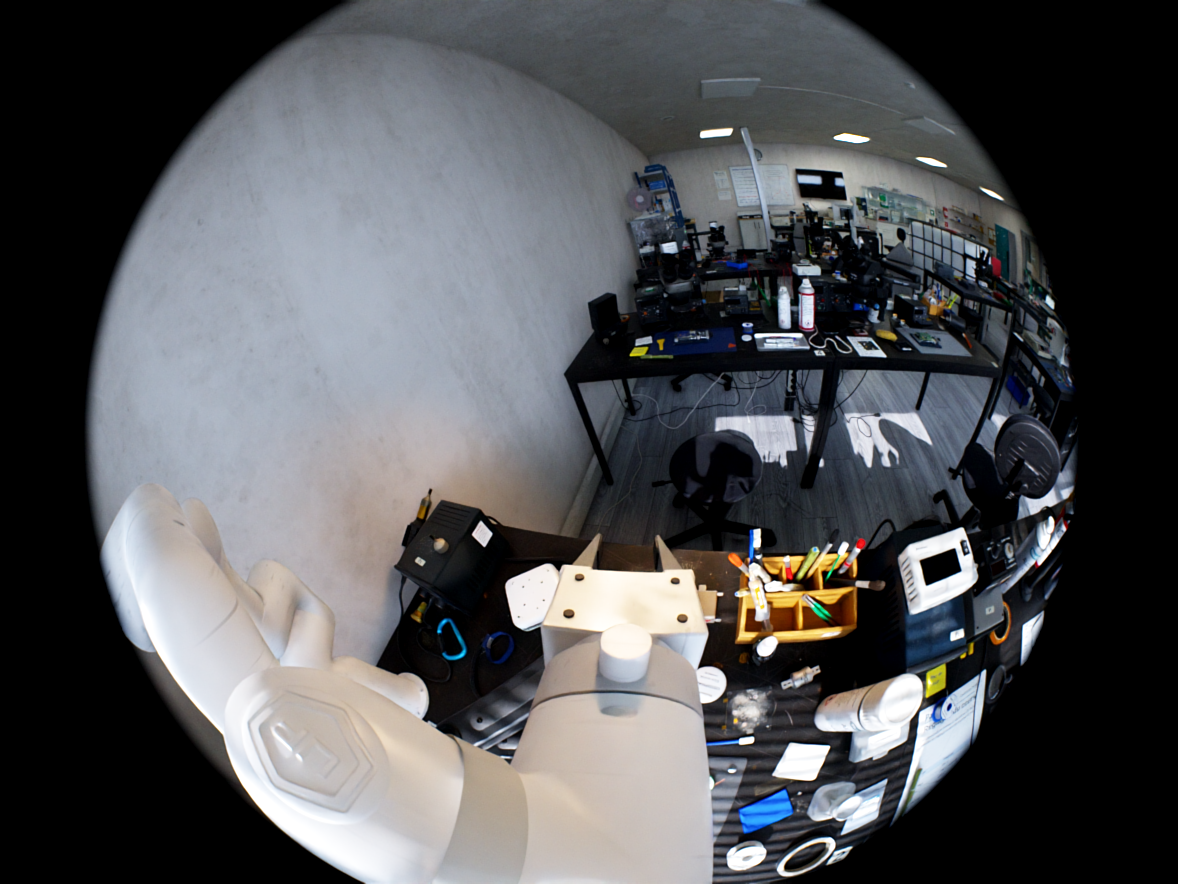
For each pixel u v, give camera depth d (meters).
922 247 1.548
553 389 1.439
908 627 0.170
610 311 1.486
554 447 1.440
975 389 0.979
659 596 0.155
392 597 0.653
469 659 0.492
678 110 2.149
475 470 0.983
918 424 1.159
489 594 0.610
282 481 0.432
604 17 0.459
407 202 0.653
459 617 0.578
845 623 0.305
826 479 1.257
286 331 0.426
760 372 2.097
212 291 0.231
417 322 0.763
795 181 3.982
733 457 0.988
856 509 1.063
